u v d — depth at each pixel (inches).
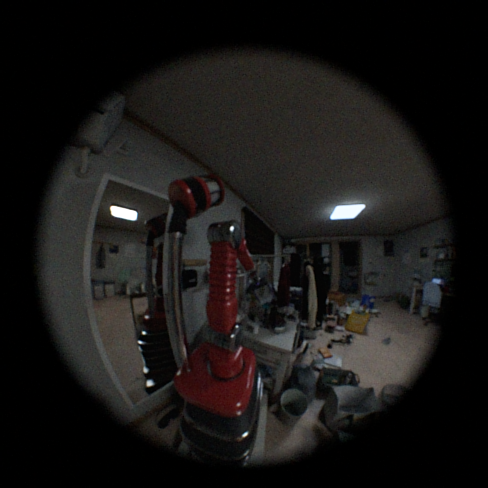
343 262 156.08
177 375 9.52
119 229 12.05
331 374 23.00
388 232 72.97
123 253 12.85
